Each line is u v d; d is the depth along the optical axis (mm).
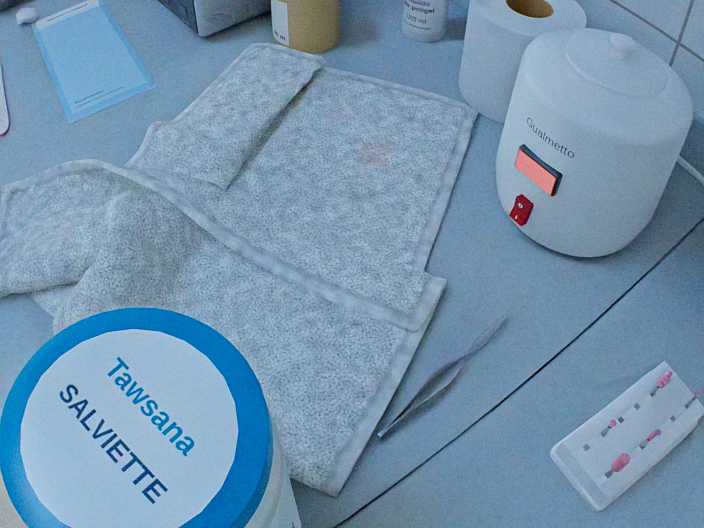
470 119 540
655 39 502
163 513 194
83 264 408
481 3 500
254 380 224
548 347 425
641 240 481
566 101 377
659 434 366
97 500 195
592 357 420
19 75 601
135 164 512
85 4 681
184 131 513
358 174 507
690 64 485
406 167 513
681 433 362
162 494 198
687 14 459
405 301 430
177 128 518
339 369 404
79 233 415
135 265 405
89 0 686
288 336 414
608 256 471
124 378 223
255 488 202
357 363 407
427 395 404
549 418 394
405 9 605
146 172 459
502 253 470
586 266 465
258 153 519
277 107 534
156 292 423
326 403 390
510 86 519
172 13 659
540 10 521
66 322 393
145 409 216
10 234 465
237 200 474
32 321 427
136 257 405
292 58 584
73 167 477
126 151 528
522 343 426
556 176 405
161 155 510
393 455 380
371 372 404
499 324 435
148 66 599
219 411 217
